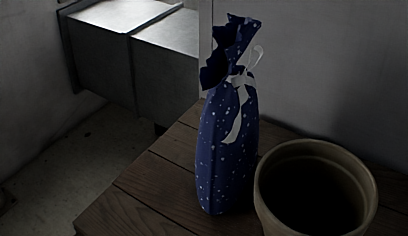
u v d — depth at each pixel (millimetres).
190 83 1440
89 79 1852
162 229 760
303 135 1132
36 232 1399
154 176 895
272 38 1024
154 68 1515
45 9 1602
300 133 1135
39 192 1594
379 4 811
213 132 664
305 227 765
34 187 1617
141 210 801
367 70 911
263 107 1166
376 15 829
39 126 1772
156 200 830
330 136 1077
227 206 771
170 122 1634
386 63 872
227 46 672
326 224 742
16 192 1574
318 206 756
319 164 730
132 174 895
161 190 857
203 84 609
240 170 737
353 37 890
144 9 1774
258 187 606
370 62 896
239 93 694
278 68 1063
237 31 650
